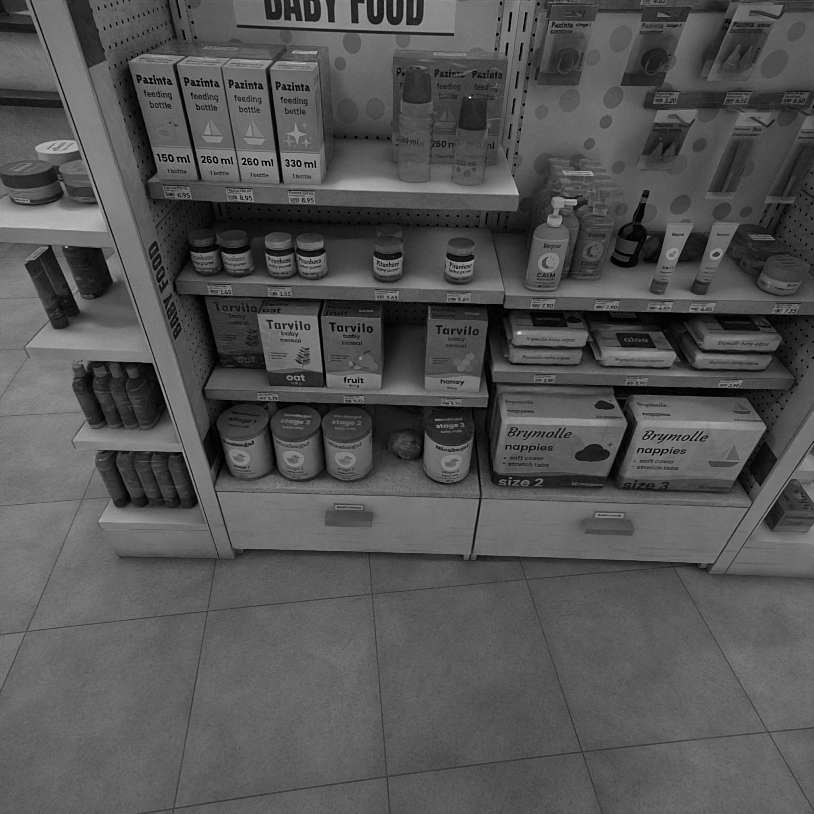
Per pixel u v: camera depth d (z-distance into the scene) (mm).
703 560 1659
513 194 1080
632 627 1565
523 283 1257
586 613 1592
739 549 1623
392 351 1539
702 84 1252
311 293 1217
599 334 1391
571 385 1459
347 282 1221
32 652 1481
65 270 3026
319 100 1047
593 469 1455
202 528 1608
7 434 2081
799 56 1220
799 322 1352
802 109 1283
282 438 1409
